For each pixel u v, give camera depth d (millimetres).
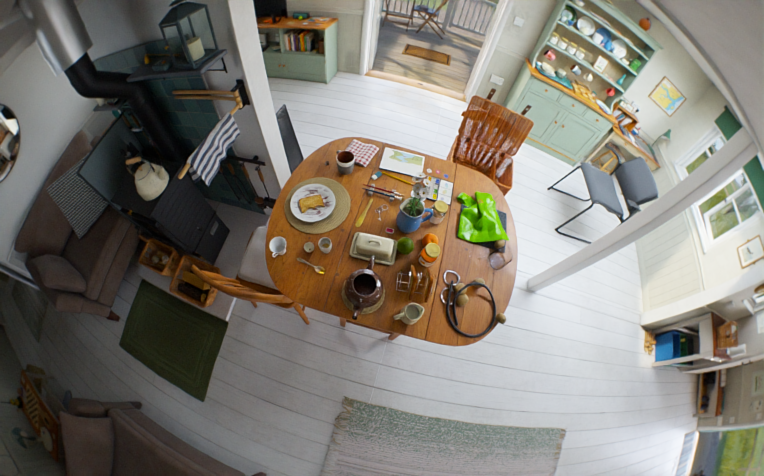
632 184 1576
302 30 2137
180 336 1486
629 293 2015
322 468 1288
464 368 1638
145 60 613
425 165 1296
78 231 1131
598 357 1727
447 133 2472
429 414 1501
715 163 416
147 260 1528
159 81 778
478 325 1011
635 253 2238
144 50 604
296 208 1105
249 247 1321
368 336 1668
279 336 1601
